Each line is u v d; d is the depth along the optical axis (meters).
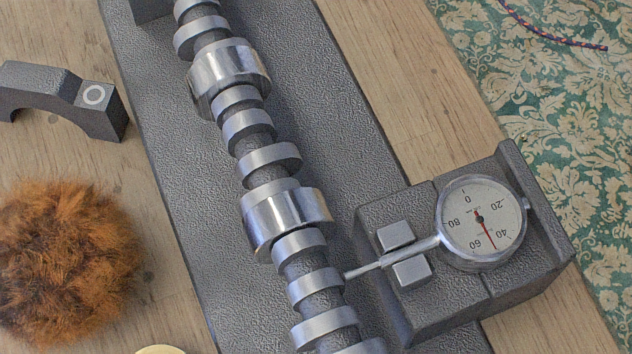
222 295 0.508
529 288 0.476
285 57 0.589
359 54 0.609
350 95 0.573
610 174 0.558
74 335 0.466
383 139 0.557
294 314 0.502
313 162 0.550
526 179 0.467
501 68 0.600
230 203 0.537
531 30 0.614
